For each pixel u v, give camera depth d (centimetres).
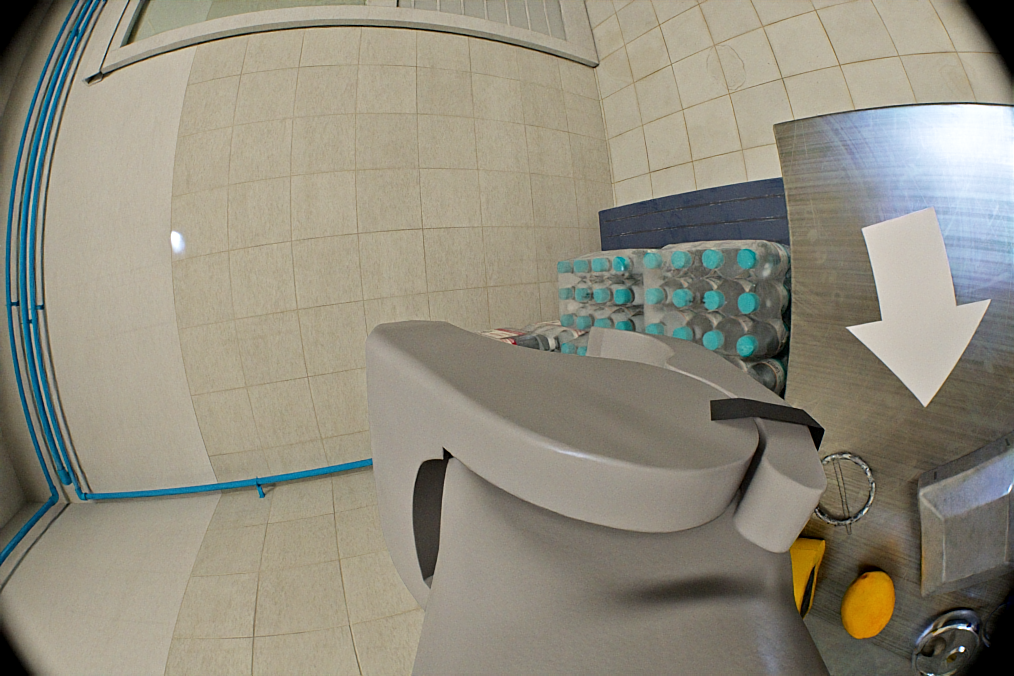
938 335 10.9
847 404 18.7
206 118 70.6
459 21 96.0
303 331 96.8
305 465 100.6
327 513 84.5
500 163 117.4
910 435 13.1
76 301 56.3
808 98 57.1
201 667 27.6
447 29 97.0
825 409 20.6
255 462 92.8
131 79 50.1
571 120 127.9
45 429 45.4
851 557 16.3
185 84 63.1
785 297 45.6
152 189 66.6
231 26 61.1
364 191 99.1
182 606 39.6
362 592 57.1
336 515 83.9
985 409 6.7
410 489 7.1
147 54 48.7
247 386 90.3
